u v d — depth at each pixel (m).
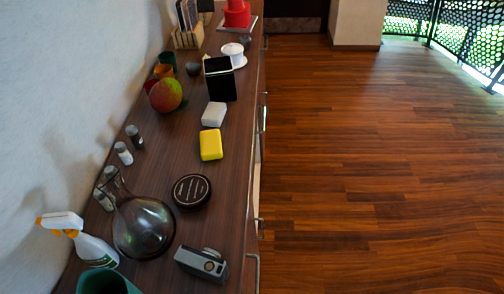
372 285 1.402
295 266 1.505
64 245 0.655
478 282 1.341
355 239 1.589
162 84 0.923
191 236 0.702
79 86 0.754
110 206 0.741
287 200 1.783
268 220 1.696
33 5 0.560
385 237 1.583
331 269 1.482
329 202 1.760
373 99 2.419
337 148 2.059
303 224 1.669
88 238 0.568
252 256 0.771
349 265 1.490
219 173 0.831
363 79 2.621
